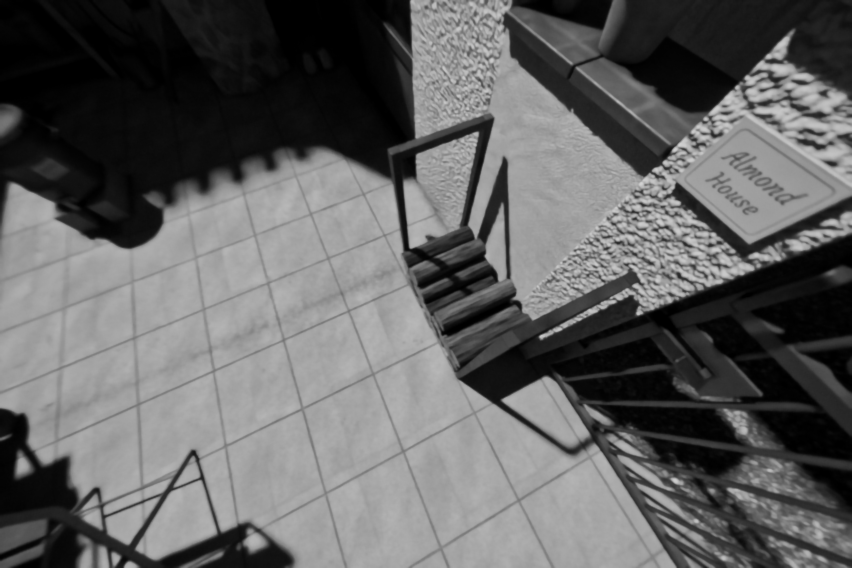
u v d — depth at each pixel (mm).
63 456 1124
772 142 306
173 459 1109
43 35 1930
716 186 366
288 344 1283
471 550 969
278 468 1085
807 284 331
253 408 1176
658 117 420
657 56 482
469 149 954
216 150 1819
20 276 1474
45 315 1382
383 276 1410
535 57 561
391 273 1416
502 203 894
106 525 1028
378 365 1233
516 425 1121
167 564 978
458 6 713
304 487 1058
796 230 322
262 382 1218
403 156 677
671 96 438
